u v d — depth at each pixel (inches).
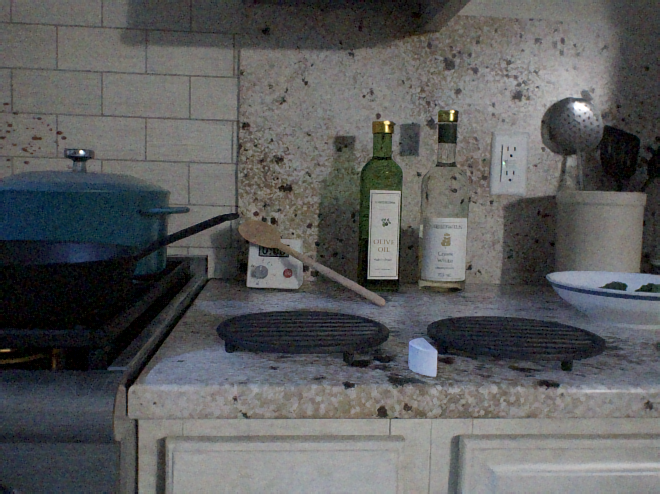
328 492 21.99
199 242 45.18
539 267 46.99
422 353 22.46
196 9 43.95
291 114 44.64
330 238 45.54
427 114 45.44
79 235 32.61
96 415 18.77
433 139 45.61
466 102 45.61
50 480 19.63
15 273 21.85
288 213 45.15
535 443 22.72
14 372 19.79
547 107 46.13
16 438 18.83
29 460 19.53
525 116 46.04
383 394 21.20
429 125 45.51
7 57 43.16
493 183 46.02
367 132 45.18
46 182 32.50
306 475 21.88
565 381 22.26
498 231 46.53
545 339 25.75
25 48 43.22
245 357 24.27
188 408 20.69
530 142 46.22
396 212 40.69
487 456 22.63
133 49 43.81
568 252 41.60
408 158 45.57
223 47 44.30
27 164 43.80
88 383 19.37
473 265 46.57
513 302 38.59
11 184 32.51
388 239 40.72
